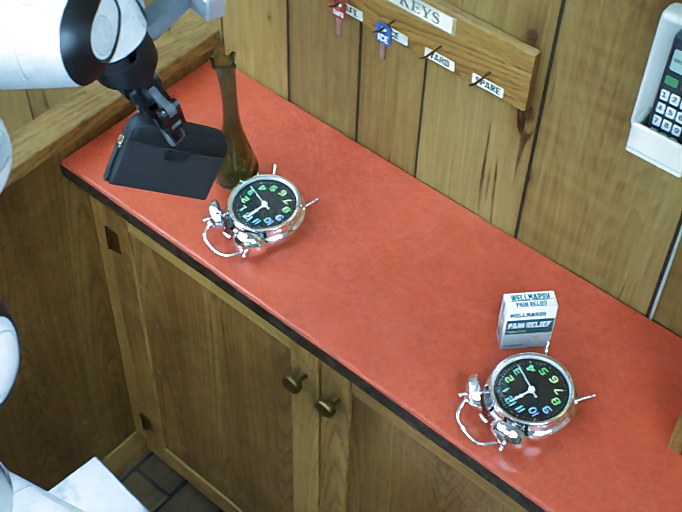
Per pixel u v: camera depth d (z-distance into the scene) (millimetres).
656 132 1368
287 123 1906
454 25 1558
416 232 1756
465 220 1772
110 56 1172
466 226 1765
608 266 1656
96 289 2102
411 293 1681
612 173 1546
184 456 2324
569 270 1717
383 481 1788
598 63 1455
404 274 1703
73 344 2136
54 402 2187
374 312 1658
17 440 2160
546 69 1518
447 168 1769
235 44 1958
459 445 1522
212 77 1976
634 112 1420
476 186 1748
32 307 1987
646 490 1482
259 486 2146
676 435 1492
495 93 1579
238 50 1963
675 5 1317
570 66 1488
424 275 1702
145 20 1282
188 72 1982
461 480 1621
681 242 1536
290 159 1853
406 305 1666
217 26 1964
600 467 1502
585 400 1567
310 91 1892
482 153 1696
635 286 1643
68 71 1135
